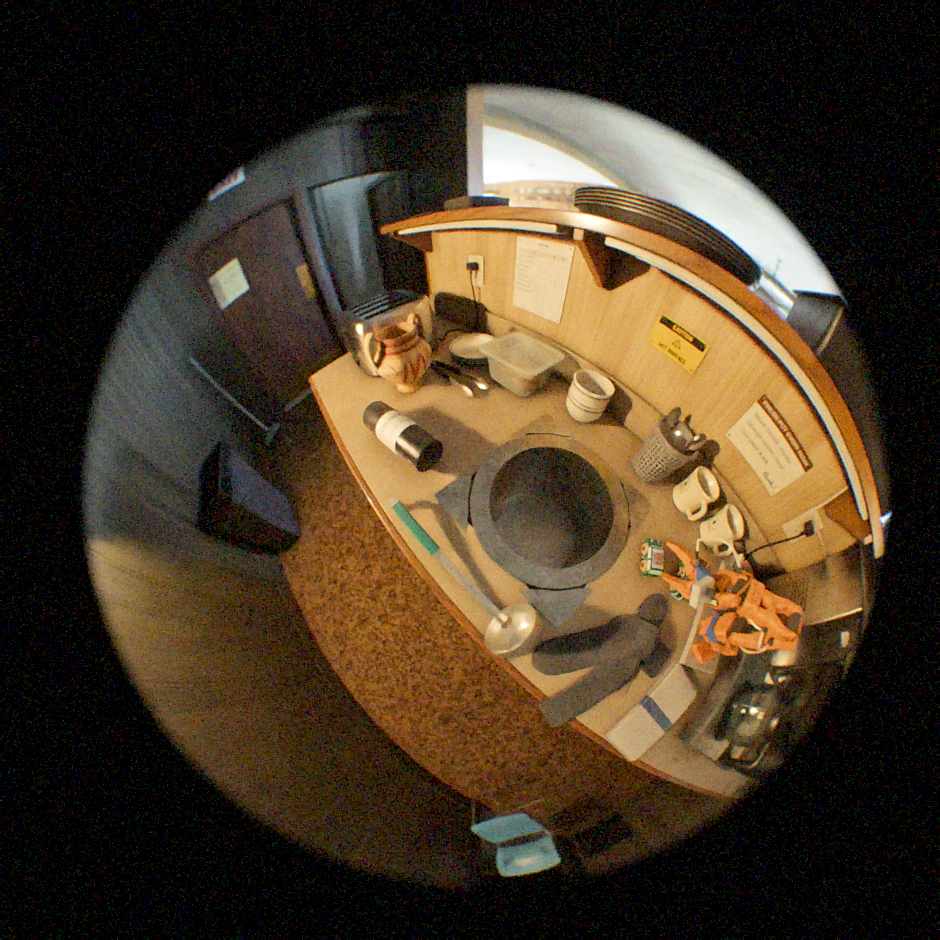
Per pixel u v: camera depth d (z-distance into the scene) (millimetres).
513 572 380
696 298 200
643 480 458
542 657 309
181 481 489
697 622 299
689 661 261
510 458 484
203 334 591
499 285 522
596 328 426
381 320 470
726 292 99
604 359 470
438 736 779
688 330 258
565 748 715
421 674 964
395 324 458
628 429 531
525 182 2399
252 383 1345
